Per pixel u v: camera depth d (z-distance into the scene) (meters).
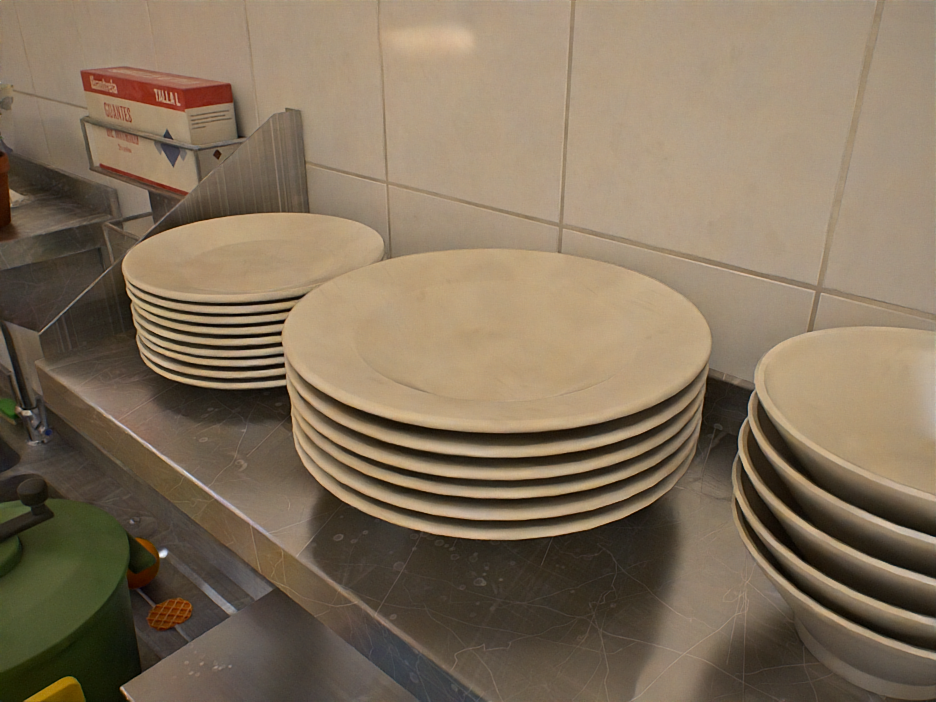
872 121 0.446
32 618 0.885
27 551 0.971
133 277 0.587
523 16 0.578
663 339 0.463
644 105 0.537
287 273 0.629
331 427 0.412
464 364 0.494
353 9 0.694
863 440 0.391
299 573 0.449
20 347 1.738
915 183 0.441
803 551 0.346
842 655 0.355
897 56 0.427
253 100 0.840
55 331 0.672
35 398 1.578
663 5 0.505
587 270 0.559
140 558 1.079
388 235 0.765
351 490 0.426
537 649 0.385
